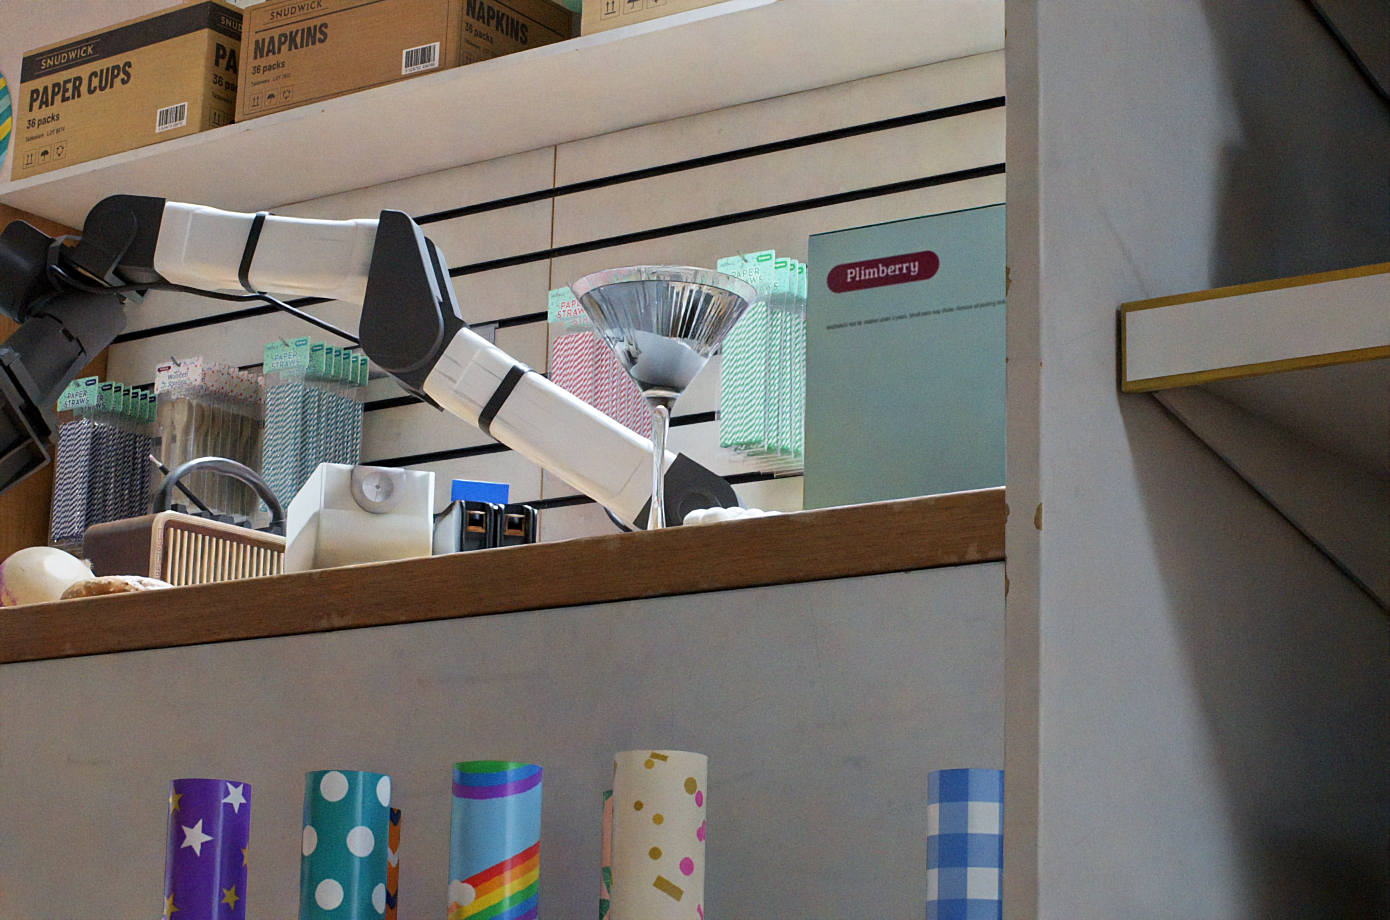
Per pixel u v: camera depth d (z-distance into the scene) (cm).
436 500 460.7
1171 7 132.0
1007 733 115.5
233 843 146.3
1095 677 118.7
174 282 227.5
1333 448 138.5
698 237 440.7
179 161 473.0
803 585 154.9
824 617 153.7
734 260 412.3
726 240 437.4
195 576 228.5
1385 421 133.1
